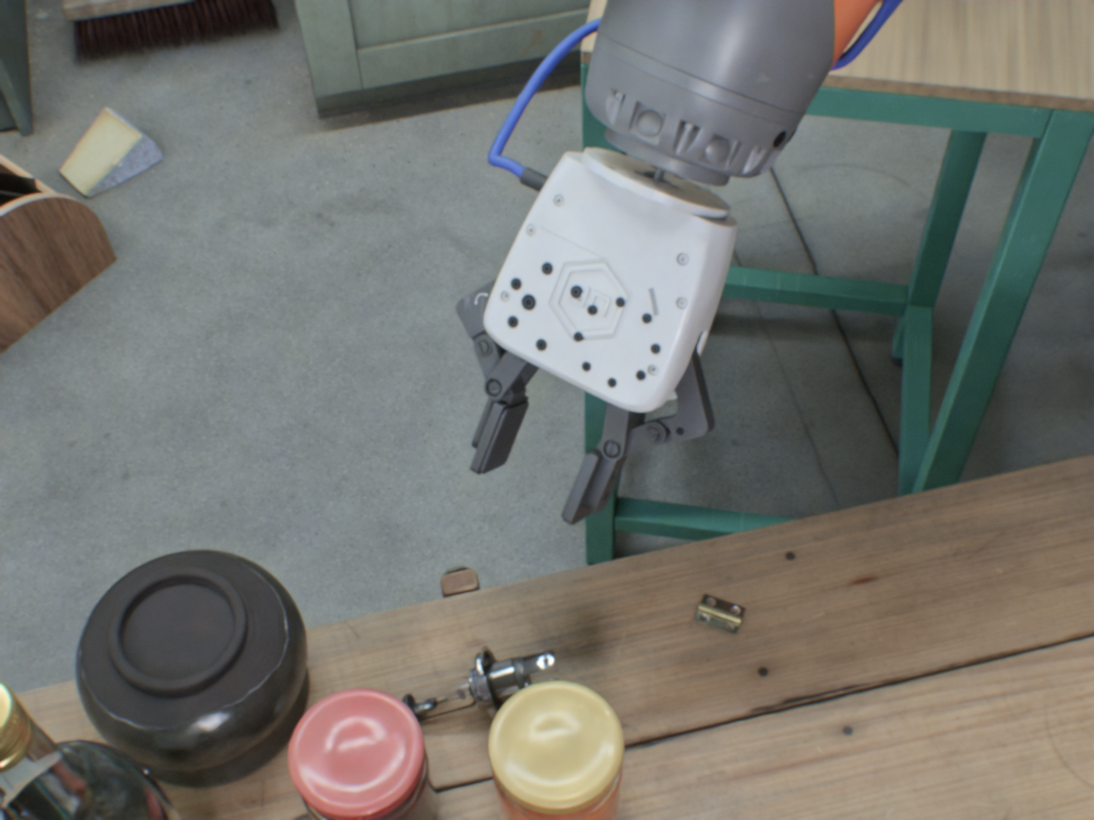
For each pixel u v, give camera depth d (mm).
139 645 756
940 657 830
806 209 2166
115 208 2198
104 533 1885
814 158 2223
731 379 2001
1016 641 834
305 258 2136
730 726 809
